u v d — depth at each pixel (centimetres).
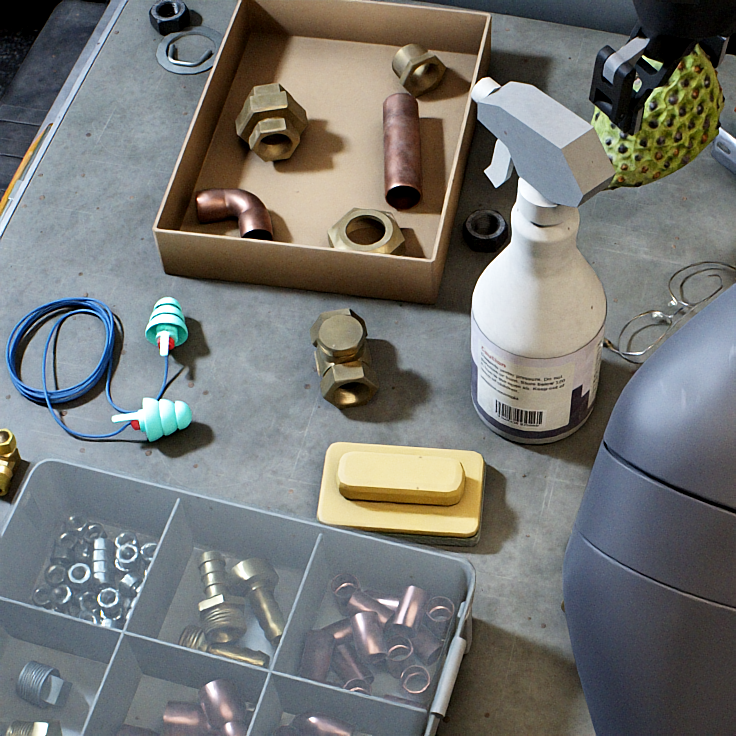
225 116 118.9
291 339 108.7
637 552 48.9
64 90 151.3
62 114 118.4
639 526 48.8
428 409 106.6
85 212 113.2
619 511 49.4
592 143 84.1
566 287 94.3
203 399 105.5
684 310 113.0
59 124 117.9
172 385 105.8
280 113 113.8
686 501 48.0
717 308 50.1
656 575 48.6
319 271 109.0
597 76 94.4
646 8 90.3
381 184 116.4
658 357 50.4
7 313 107.8
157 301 109.5
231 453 103.4
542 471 104.9
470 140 118.6
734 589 48.4
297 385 106.7
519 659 97.6
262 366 107.3
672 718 49.6
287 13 122.0
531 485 104.2
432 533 100.1
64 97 150.8
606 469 50.3
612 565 49.5
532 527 102.6
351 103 120.6
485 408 104.1
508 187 117.8
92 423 103.7
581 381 100.9
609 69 92.7
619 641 49.6
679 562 48.3
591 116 122.5
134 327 108.1
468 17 120.9
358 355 104.2
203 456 103.1
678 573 48.4
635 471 49.1
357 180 116.4
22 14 234.8
